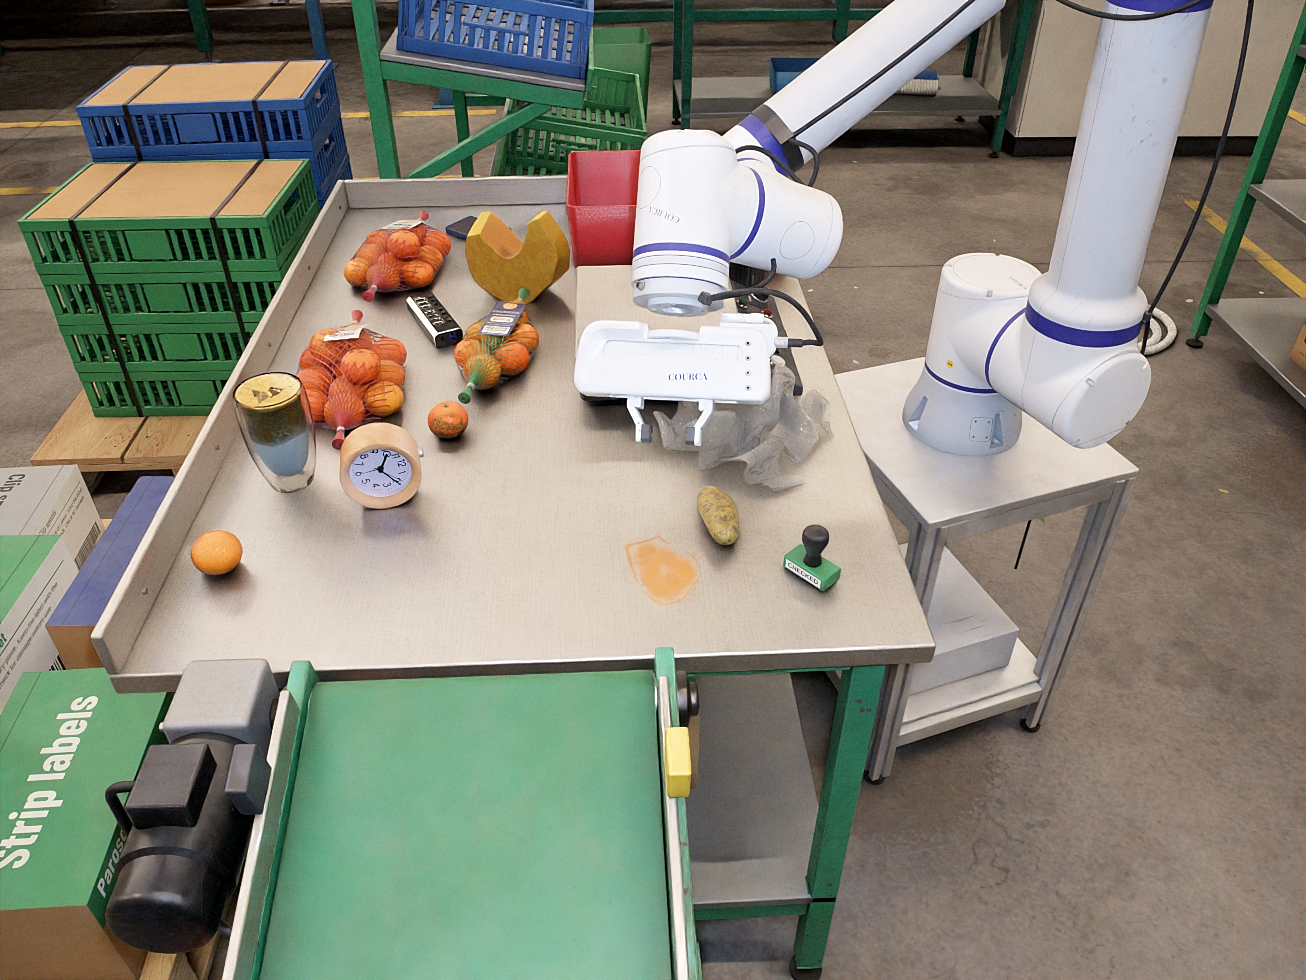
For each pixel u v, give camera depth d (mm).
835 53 1159
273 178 2539
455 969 836
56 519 2062
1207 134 4671
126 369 2578
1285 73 2747
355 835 910
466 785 943
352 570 1188
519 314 1587
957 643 1867
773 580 1175
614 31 4714
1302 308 3147
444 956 843
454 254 1897
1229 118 1168
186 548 1219
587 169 1997
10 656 1743
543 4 2036
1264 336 2999
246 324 2508
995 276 1539
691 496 1303
